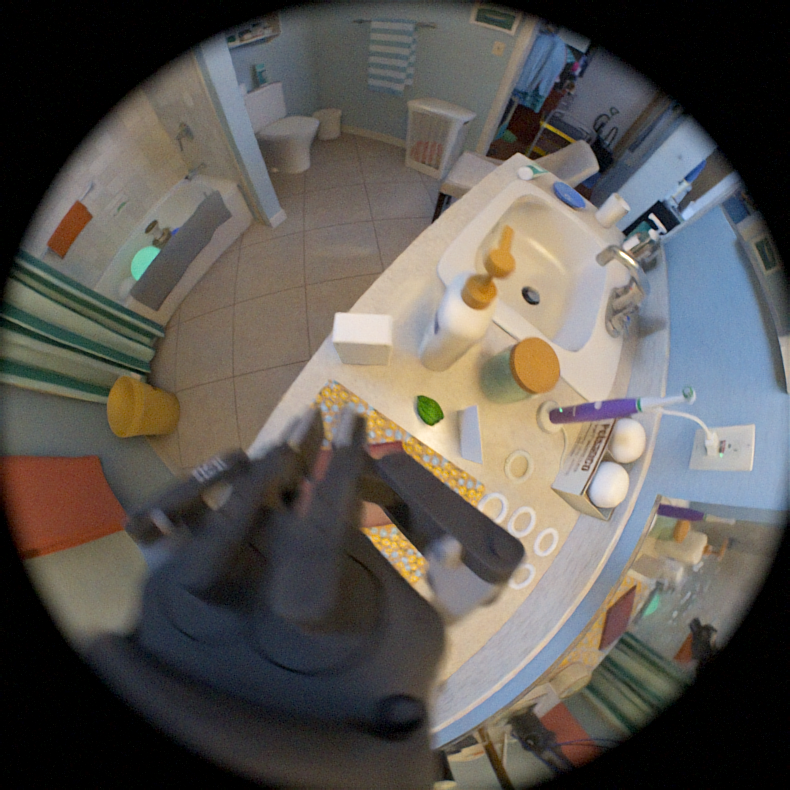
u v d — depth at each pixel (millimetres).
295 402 346
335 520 56
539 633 247
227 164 773
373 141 1512
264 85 656
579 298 513
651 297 408
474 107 900
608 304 407
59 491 243
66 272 484
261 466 81
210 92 286
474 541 54
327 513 58
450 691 259
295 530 52
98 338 620
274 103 840
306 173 1396
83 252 547
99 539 339
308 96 1055
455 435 360
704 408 203
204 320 1190
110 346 717
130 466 732
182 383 1134
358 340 270
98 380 720
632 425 280
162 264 848
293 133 957
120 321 756
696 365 241
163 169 715
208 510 71
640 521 242
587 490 301
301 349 1220
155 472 870
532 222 530
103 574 266
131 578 352
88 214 406
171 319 1169
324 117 1212
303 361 1213
